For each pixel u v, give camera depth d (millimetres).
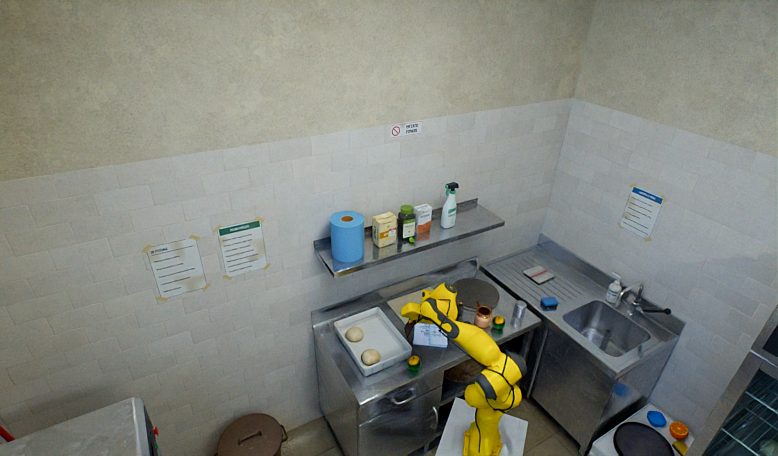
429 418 2645
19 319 1807
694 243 2473
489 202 2976
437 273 3009
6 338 1815
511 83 2584
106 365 2097
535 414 3185
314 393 2961
